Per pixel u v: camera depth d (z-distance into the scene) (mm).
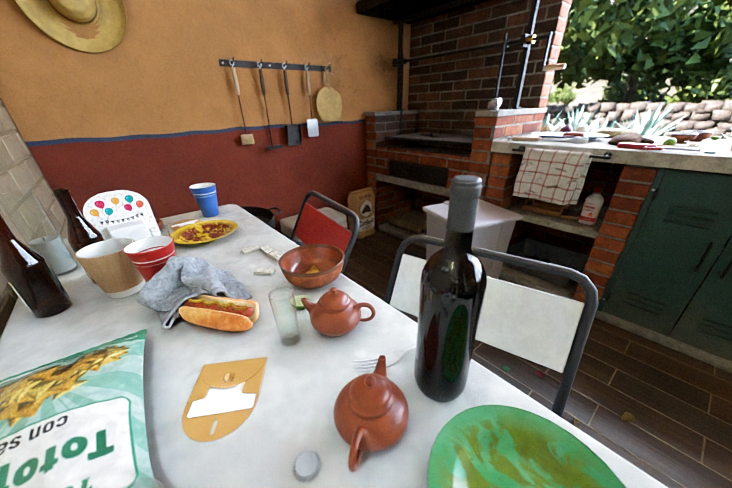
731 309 1198
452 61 2275
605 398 1183
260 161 2053
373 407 320
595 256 1507
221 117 1806
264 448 347
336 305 487
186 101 1667
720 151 1164
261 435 361
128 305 613
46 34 1270
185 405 400
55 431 309
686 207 1202
